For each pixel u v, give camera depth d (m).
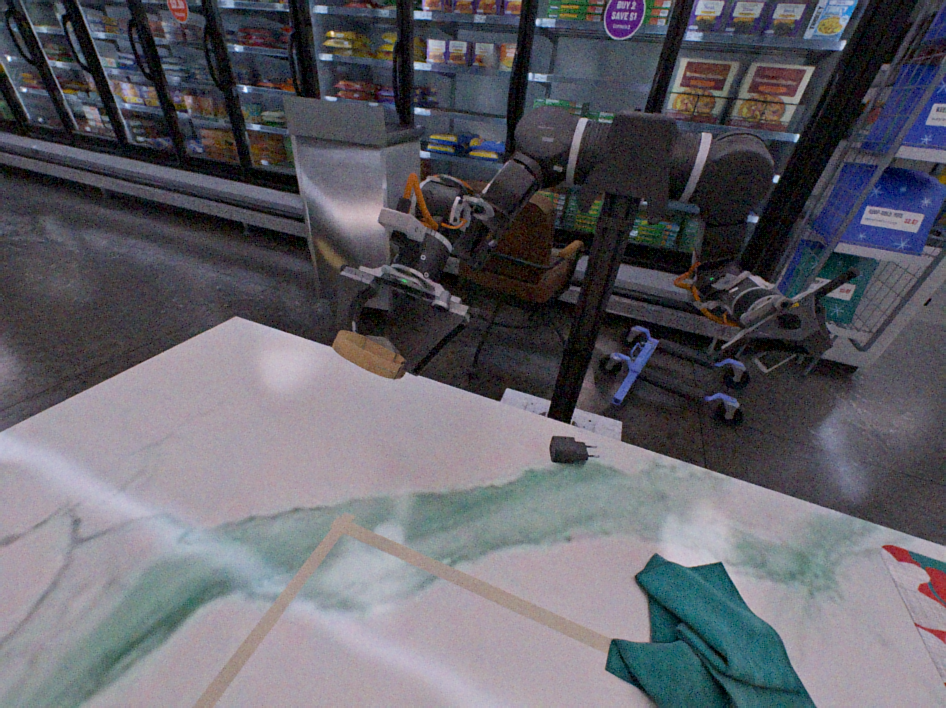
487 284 1.898
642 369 2.020
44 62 3.520
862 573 0.462
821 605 0.427
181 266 2.799
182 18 2.808
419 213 0.444
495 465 0.546
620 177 0.622
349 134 1.755
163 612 0.366
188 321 2.223
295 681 0.334
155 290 2.481
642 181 0.615
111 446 0.514
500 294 1.887
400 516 0.469
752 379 2.255
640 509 0.508
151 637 0.350
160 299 2.395
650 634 0.388
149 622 0.359
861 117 1.779
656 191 0.616
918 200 1.651
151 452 0.512
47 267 2.604
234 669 0.336
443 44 2.471
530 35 2.105
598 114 2.311
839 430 1.945
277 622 0.368
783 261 2.169
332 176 1.879
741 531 0.494
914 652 0.396
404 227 0.368
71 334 2.025
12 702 0.308
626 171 0.615
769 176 0.565
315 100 1.702
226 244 3.212
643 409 1.942
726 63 2.066
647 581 0.415
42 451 0.499
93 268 2.652
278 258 3.072
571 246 1.813
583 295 0.773
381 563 0.422
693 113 2.031
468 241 0.531
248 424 0.567
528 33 2.103
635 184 0.620
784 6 1.827
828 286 0.449
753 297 0.502
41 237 2.995
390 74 3.190
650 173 0.606
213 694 0.322
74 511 0.438
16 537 0.410
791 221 2.116
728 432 1.857
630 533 0.478
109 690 0.318
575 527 0.478
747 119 2.122
